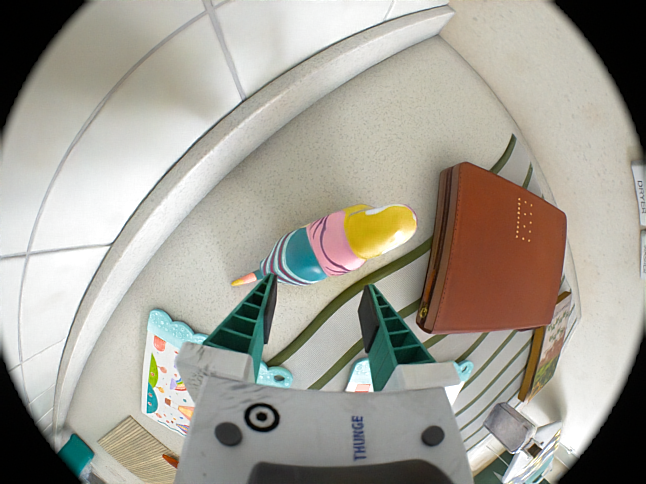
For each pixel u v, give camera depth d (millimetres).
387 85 219
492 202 195
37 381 85
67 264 103
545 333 228
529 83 166
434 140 226
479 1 120
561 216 209
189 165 151
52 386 131
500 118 233
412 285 230
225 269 216
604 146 105
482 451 1402
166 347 210
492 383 253
